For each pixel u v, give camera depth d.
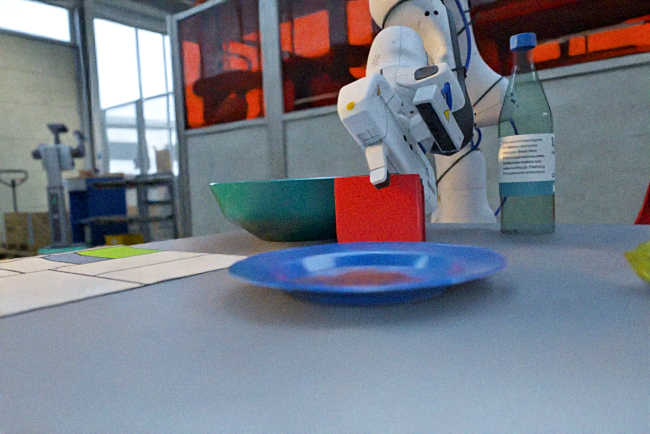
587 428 0.146
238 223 0.676
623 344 0.215
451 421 0.154
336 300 0.298
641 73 2.002
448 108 0.576
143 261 0.545
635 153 2.037
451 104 0.608
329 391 0.181
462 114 0.711
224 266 0.482
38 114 9.208
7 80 8.835
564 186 2.211
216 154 3.626
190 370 0.209
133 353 0.235
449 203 1.103
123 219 5.301
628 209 2.068
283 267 0.384
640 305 0.275
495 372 0.191
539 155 0.601
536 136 0.600
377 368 0.201
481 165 1.093
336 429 0.153
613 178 2.092
